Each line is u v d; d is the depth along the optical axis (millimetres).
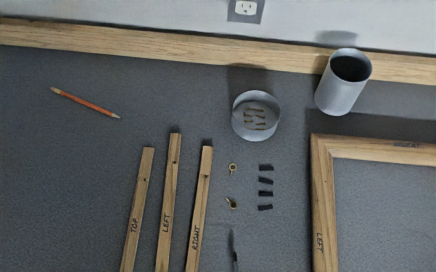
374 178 807
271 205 772
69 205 755
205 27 866
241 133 824
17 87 860
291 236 749
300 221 762
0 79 866
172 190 771
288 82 898
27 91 857
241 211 765
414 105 887
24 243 722
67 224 740
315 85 897
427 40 850
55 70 883
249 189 785
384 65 870
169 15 846
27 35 875
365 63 810
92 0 828
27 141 807
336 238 740
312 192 773
